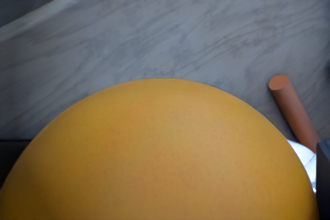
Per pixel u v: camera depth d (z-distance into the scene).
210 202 0.087
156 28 0.444
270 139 0.100
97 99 0.100
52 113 0.401
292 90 0.532
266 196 0.092
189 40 0.466
